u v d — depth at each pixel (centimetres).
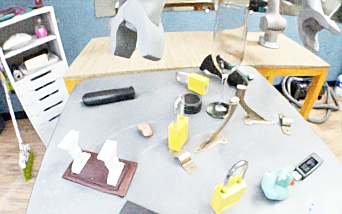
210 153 32.2
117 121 39.1
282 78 197.2
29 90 110.5
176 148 32.3
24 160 119.2
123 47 42.6
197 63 65.6
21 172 123.7
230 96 45.6
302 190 25.2
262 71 67.5
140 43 37.4
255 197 25.3
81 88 49.8
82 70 63.8
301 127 36.3
